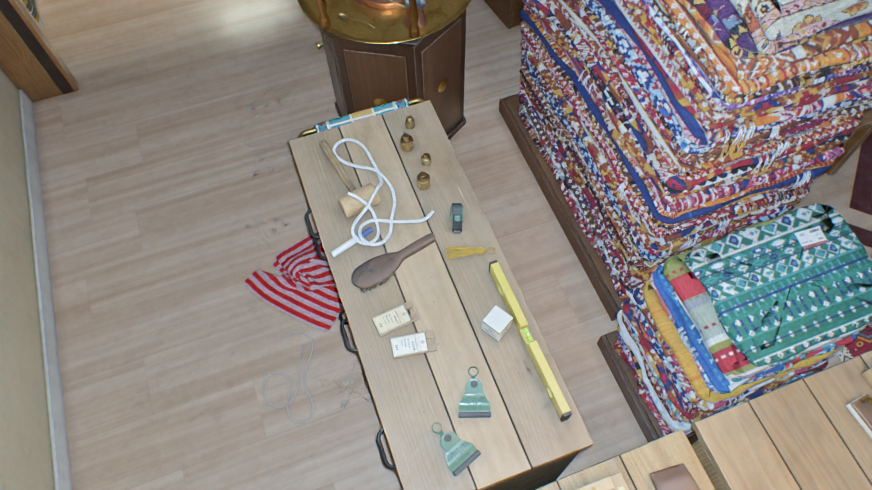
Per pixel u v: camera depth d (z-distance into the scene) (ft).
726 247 6.379
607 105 7.019
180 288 9.016
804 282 6.211
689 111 5.832
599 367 8.480
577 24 7.151
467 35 11.285
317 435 8.071
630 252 7.854
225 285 9.037
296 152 6.617
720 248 6.376
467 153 10.098
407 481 5.115
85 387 8.358
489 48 11.140
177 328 8.738
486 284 5.918
